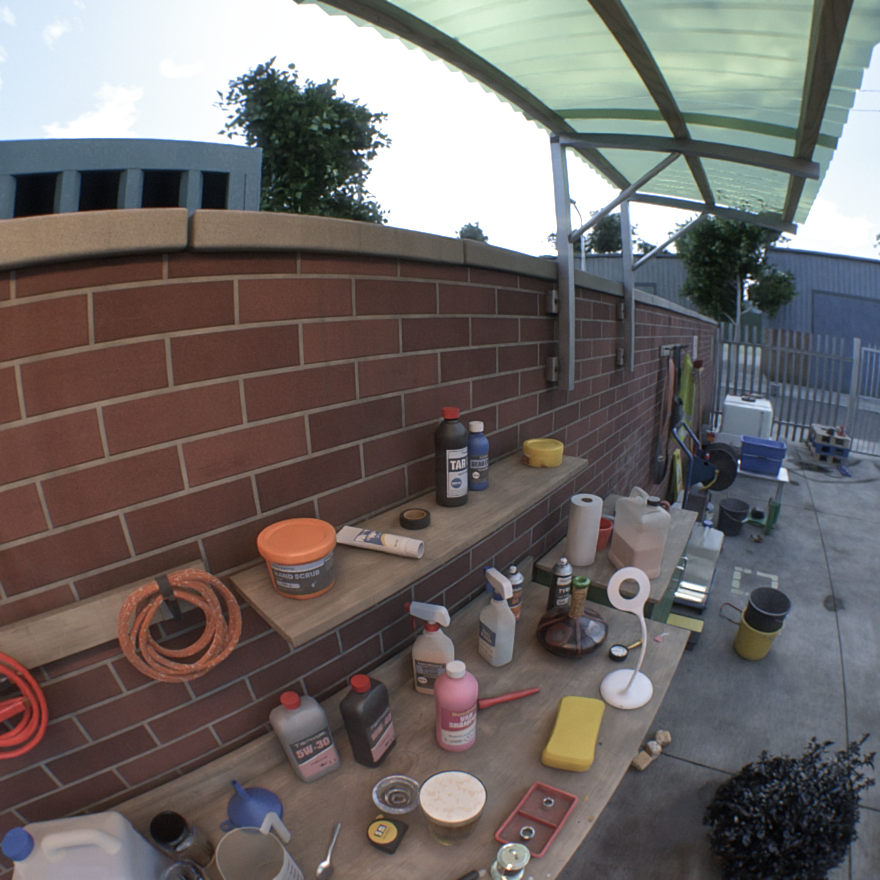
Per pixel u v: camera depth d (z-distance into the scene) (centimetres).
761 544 285.7
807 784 53.7
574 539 139.6
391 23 55.3
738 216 131.1
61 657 37.3
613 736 73.3
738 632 182.7
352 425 77.7
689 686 166.2
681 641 100.1
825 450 463.0
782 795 63.0
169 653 47.7
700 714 146.3
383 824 53.5
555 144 111.3
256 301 59.3
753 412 422.2
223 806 53.8
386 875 44.4
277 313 62.5
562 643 99.0
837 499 337.3
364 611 86.4
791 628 183.2
